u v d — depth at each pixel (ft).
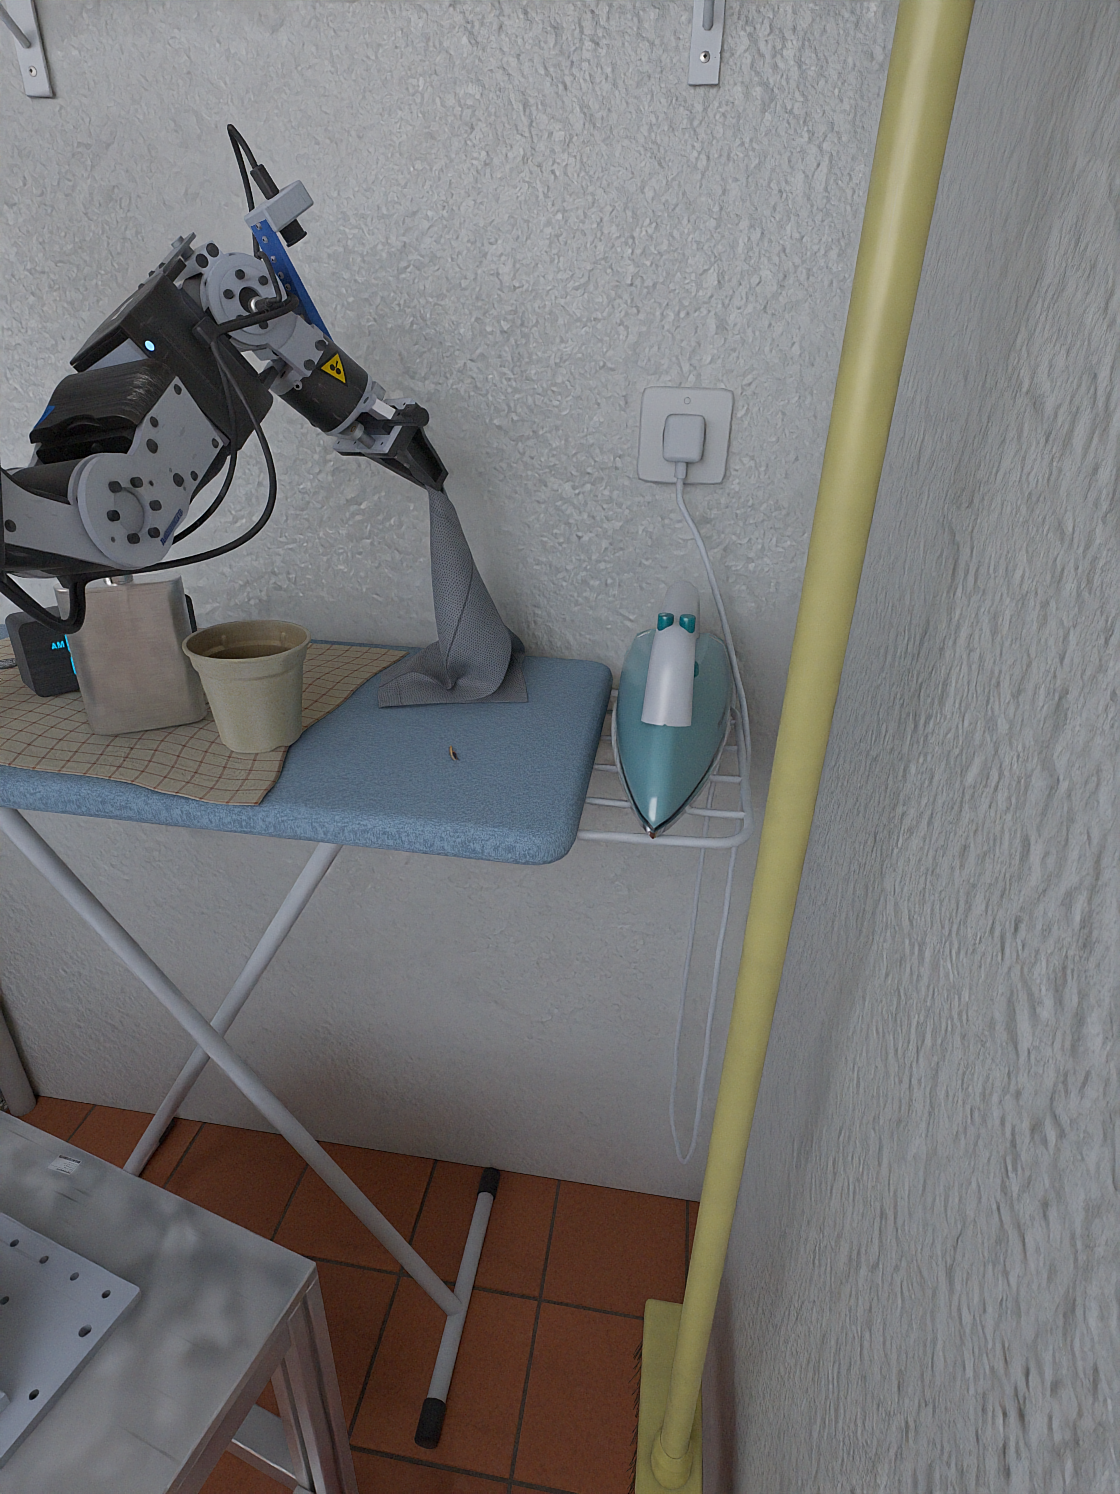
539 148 2.206
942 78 0.837
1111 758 0.747
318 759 2.063
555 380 2.460
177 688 2.137
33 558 1.225
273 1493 2.990
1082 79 0.934
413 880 3.416
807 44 2.023
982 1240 0.920
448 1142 4.147
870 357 0.957
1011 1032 0.895
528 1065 3.804
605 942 3.402
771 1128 2.294
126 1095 4.399
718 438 2.433
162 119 2.316
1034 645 0.925
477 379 2.494
